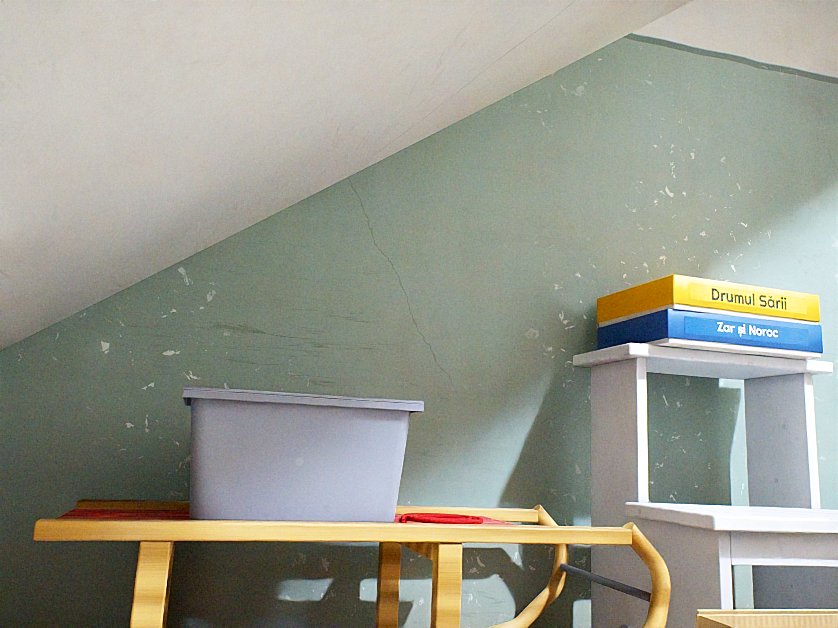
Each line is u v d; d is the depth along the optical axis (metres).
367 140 1.158
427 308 1.323
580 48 1.415
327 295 1.274
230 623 1.145
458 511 1.192
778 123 1.630
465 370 1.325
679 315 1.179
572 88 1.491
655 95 1.548
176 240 1.083
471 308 1.348
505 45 1.094
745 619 0.733
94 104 0.584
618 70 1.531
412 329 1.308
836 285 1.602
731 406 1.474
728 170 1.570
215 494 0.887
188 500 1.156
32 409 1.115
